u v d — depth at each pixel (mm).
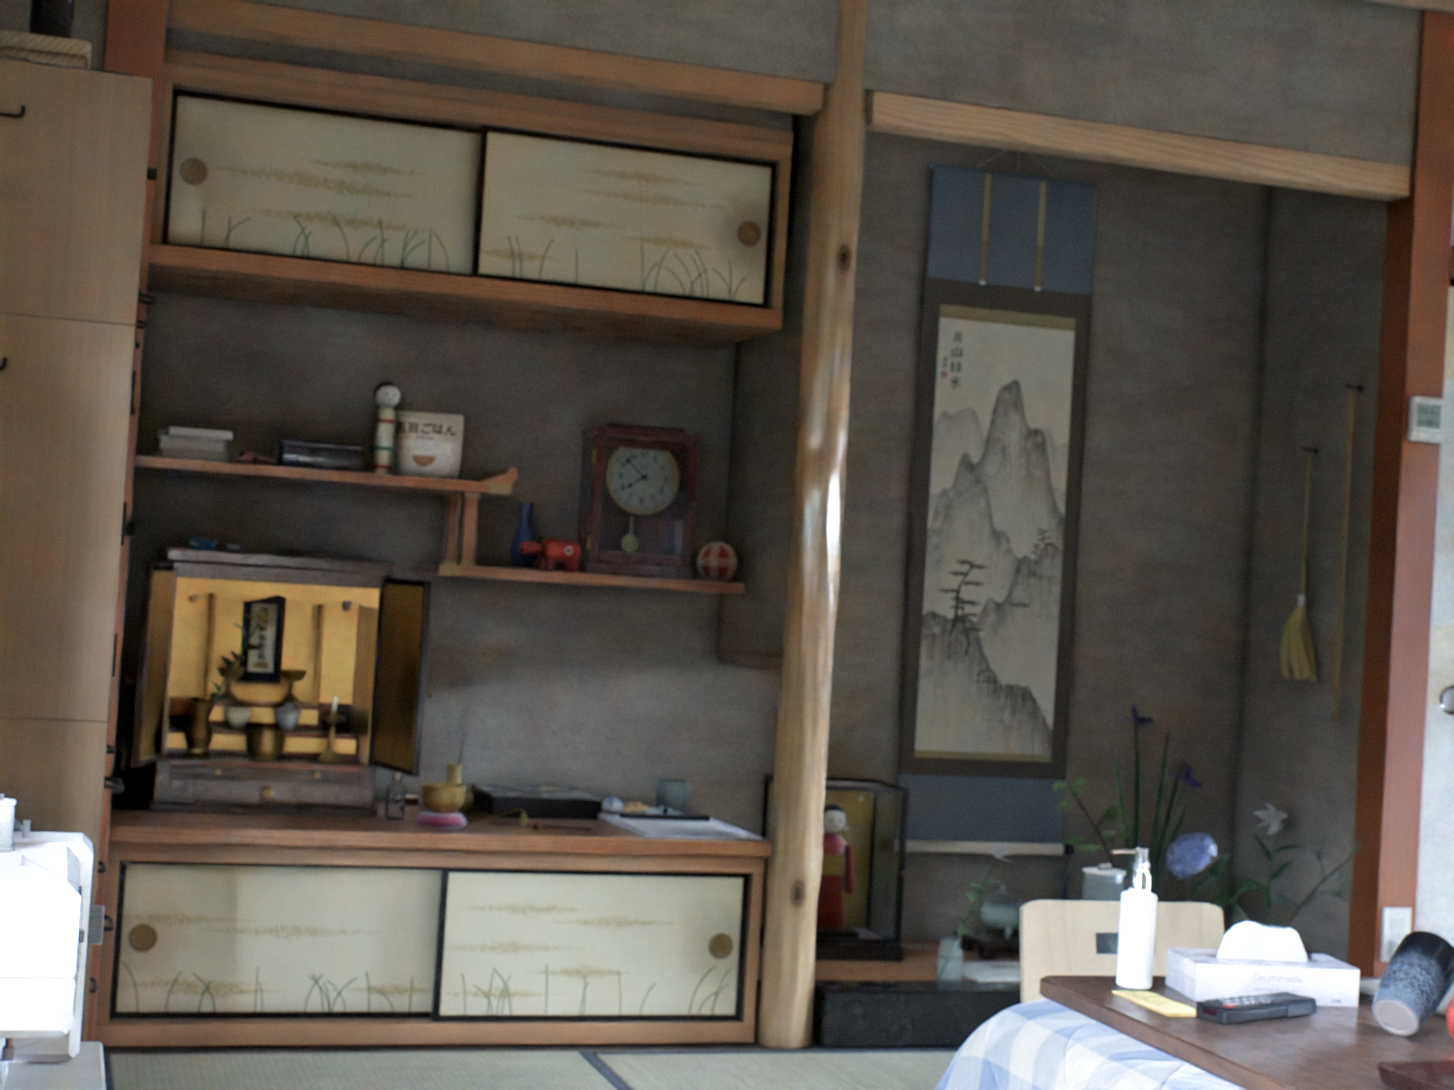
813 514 4358
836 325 4365
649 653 4876
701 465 4918
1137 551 5263
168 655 4205
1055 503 5171
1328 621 5005
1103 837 4949
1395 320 4832
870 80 4405
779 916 4335
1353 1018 2741
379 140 4304
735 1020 4372
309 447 4393
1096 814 5222
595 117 4384
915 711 5053
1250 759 5289
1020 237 5148
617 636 4853
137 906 4042
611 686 4847
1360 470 4923
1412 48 4811
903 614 5069
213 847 4036
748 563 4743
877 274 5056
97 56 3933
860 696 5034
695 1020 4346
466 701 4744
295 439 4388
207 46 4164
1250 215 5369
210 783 4244
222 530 4584
